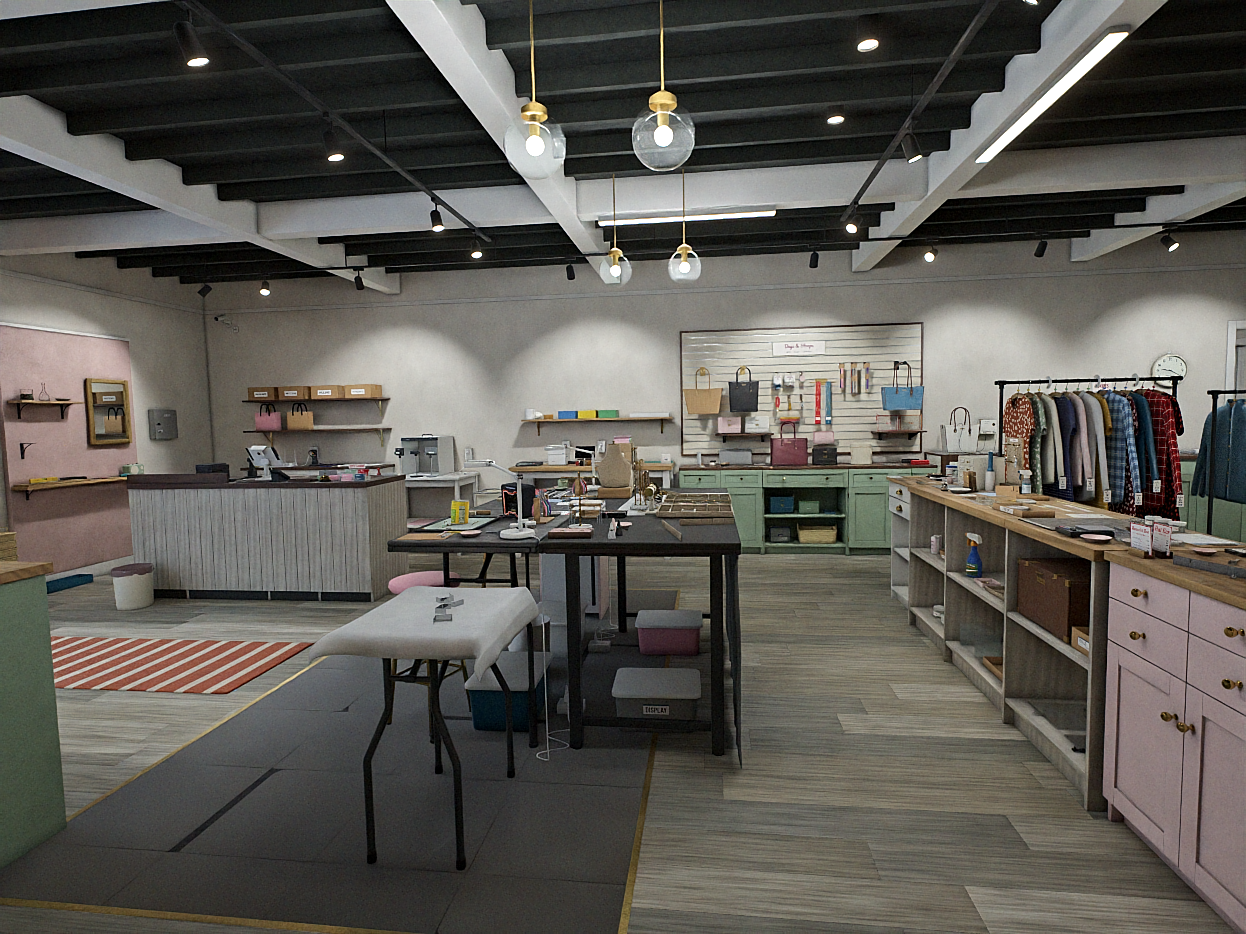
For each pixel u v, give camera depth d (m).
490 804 2.317
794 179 4.309
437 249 5.864
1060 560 2.689
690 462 6.781
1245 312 6.025
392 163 3.420
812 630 4.101
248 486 4.981
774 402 6.623
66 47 2.627
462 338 6.996
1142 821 1.961
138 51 2.839
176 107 3.300
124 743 2.820
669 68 2.980
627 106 3.346
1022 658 2.800
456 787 1.962
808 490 6.641
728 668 3.515
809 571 5.631
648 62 2.990
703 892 1.869
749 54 2.931
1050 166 4.108
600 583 4.379
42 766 2.157
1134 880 1.881
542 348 6.892
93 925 1.792
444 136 3.751
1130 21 2.345
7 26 2.612
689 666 3.554
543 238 5.735
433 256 6.284
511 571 2.692
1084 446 4.252
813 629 4.120
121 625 4.499
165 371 6.825
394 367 7.117
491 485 7.075
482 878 1.945
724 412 6.681
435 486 6.561
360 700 3.208
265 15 2.473
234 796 2.401
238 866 2.020
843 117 3.378
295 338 7.239
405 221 4.667
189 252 6.147
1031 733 2.667
